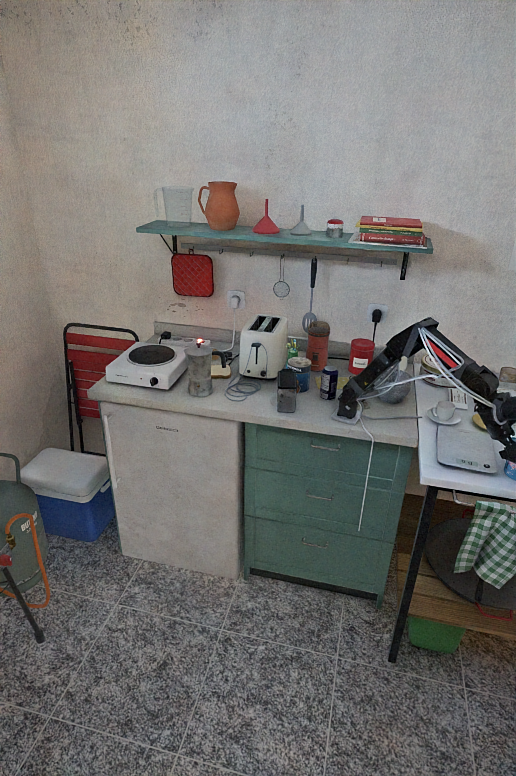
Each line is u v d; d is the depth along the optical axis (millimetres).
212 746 1604
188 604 2078
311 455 1785
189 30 1780
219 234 1891
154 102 1918
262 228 1896
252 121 1866
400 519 2214
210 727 1654
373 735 1644
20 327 2290
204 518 2017
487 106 1672
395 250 1764
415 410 1764
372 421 1690
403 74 1687
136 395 1816
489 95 1657
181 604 2078
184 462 1905
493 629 1725
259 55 1763
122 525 2157
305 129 1835
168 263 2210
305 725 1667
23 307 2292
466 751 1608
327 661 1869
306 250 2037
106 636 1940
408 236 1746
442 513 2245
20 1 1869
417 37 1633
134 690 1757
